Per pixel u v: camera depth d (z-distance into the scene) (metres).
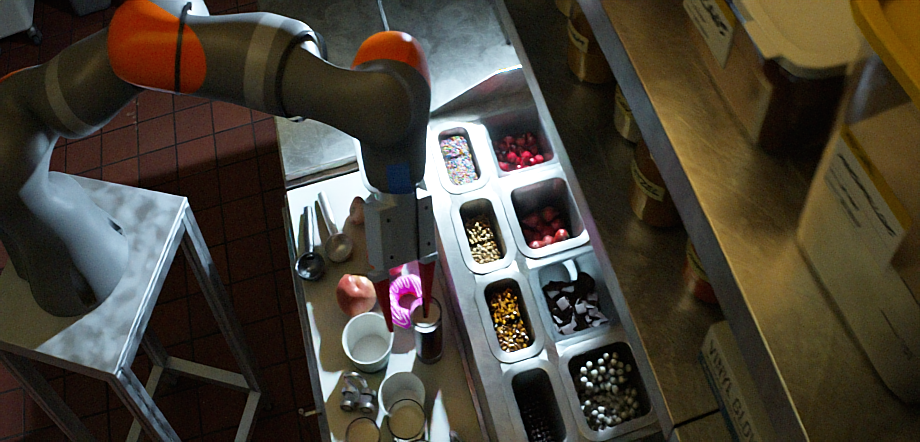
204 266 1.944
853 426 0.504
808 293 0.556
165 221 1.768
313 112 1.196
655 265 0.972
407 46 1.219
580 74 1.112
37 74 1.313
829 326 0.542
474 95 1.807
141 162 3.093
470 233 1.691
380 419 1.572
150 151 3.121
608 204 1.018
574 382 1.539
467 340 1.575
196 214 2.961
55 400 1.913
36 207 1.423
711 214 0.591
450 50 2.039
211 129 3.169
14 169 1.348
